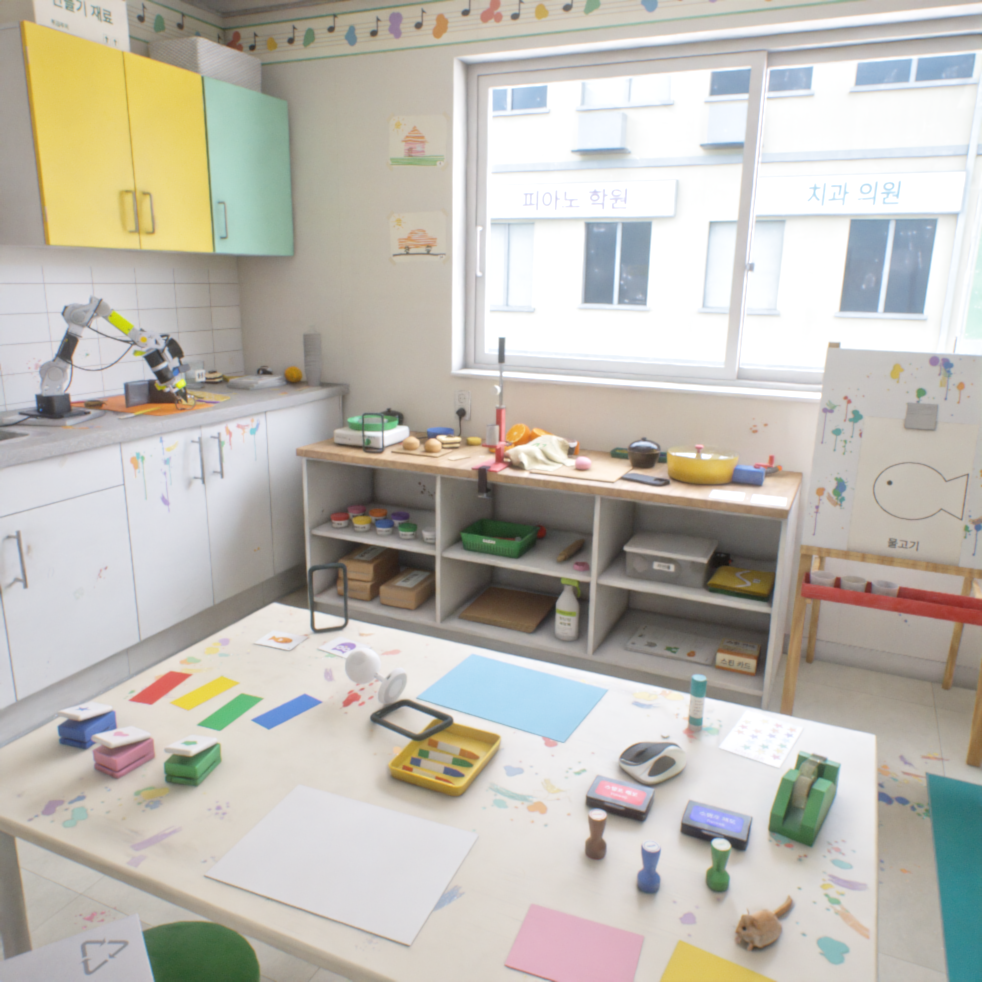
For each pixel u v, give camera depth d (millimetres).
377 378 3541
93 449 2466
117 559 2599
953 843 2035
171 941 1289
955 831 2080
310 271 3560
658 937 967
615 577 2798
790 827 1144
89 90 2553
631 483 2687
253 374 3819
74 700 2593
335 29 3255
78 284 2973
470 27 3029
